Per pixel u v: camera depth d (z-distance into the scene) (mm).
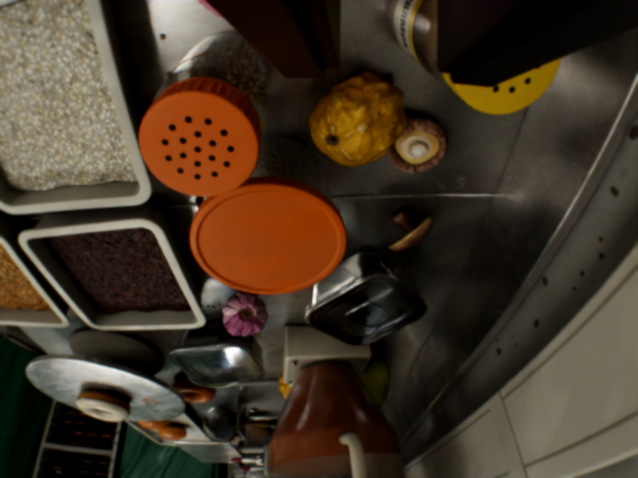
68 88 216
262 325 427
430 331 559
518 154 300
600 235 224
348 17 221
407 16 178
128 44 219
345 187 335
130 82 240
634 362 151
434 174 329
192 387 607
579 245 248
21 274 356
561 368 215
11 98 212
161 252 349
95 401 449
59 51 193
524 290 314
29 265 337
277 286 303
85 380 446
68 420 1706
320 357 473
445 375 495
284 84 256
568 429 200
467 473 351
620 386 159
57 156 255
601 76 186
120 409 470
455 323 463
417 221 374
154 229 299
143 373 445
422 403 595
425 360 583
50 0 169
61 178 272
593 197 229
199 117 151
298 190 228
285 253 274
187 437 968
